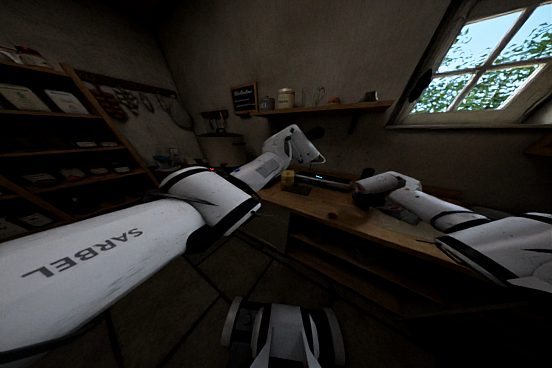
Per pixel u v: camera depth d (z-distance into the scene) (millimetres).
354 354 597
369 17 513
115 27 945
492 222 183
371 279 824
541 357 492
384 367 565
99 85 972
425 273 602
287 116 869
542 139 461
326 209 575
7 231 752
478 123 573
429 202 255
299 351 300
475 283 446
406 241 410
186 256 1054
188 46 1011
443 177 660
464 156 584
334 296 807
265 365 234
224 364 569
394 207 559
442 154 617
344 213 548
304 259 950
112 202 1138
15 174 815
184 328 671
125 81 1052
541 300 126
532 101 485
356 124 727
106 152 1111
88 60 903
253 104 982
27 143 829
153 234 100
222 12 765
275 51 736
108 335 647
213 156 906
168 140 1452
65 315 62
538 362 507
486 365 571
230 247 1137
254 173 211
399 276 588
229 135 840
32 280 59
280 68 769
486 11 442
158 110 1295
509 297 365
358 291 762
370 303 774
